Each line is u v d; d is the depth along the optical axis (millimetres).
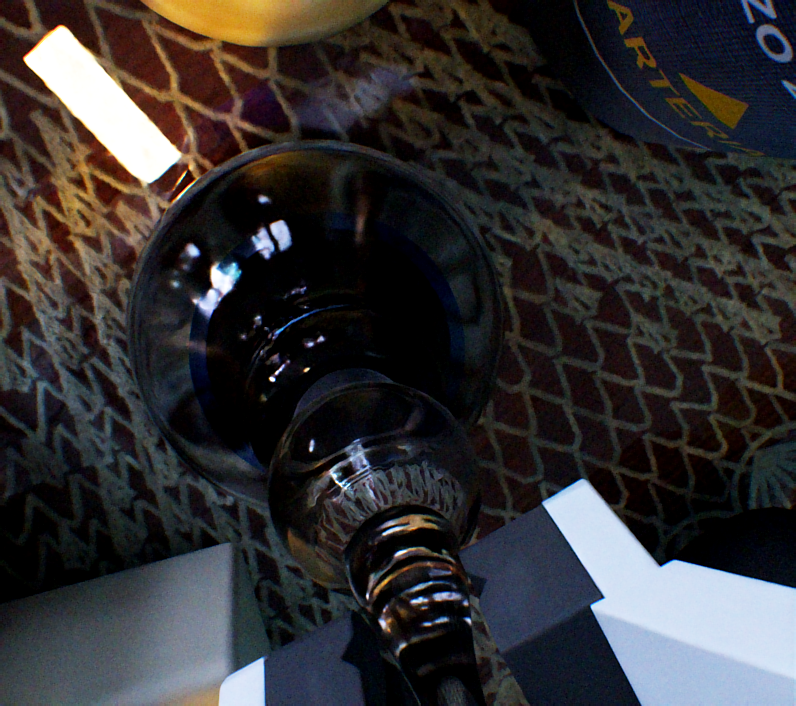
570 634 62
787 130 120
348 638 71
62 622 176
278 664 73
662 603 57
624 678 64
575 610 61
